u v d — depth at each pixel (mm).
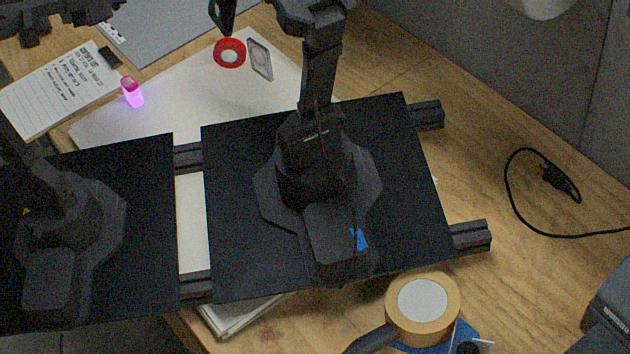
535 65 1278
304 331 1112
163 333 2105
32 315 1031
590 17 1096
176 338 2091
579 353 962
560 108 1283
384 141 1248
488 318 1095
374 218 1144
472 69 1446
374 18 1594
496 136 1336
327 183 1102
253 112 1389
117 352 2073
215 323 1100
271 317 1133
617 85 1126
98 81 1536
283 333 1113
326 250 1048
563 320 1077
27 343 2111
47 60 1618
